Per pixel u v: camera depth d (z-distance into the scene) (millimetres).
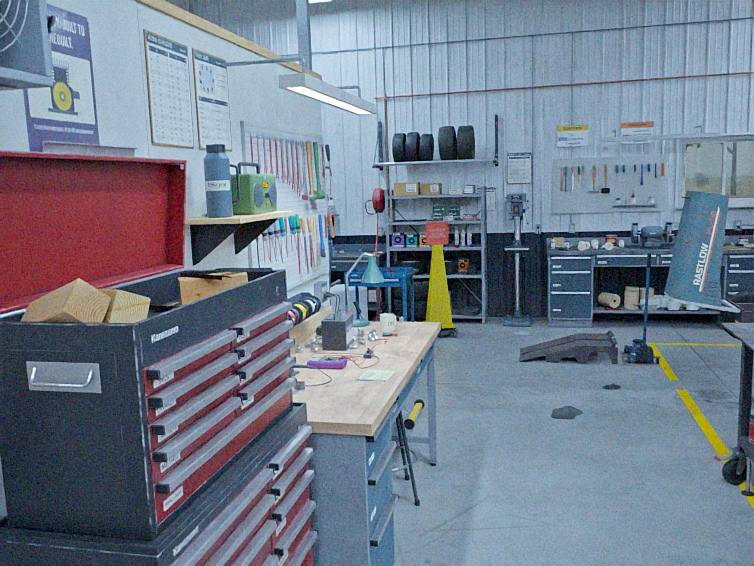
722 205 4918
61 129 1898
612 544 3311
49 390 1510
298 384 2888
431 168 8761
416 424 5039
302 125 3849
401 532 3493
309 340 3824
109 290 1582
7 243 1658
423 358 3611
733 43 7798
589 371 6250
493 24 8348
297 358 3435
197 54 2650
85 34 1999
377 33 8676
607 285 8504
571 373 6206
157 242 2324
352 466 2519
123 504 1512
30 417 1533
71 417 1508
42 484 1553
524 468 4212
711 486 3885
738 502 3687
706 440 4552
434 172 8776
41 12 1423
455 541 3388
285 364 2233
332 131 8995
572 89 8243
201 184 2693
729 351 6774
